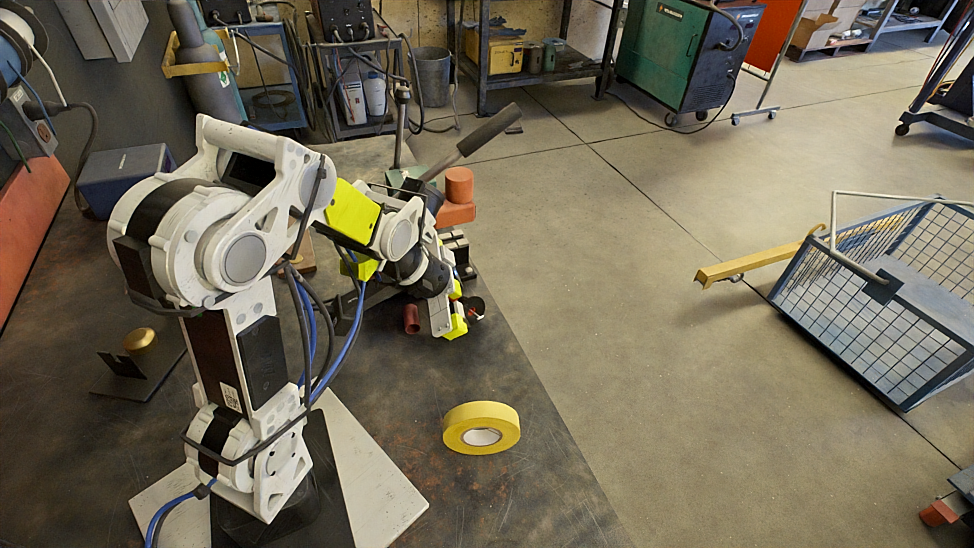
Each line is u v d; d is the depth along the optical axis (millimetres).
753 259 1998
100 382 591
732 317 1931
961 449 1526
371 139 1107
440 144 2968
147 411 570
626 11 3136
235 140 305
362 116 2760
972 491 1214
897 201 2629
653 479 1423
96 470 516
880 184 2762
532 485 518
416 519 488
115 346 641
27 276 750
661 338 1837
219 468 367
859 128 3330
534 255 2188
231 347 325
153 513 476
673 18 2929
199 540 459
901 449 1520
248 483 382
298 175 311
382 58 3547
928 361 1709
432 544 471
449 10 3375
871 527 1339
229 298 302
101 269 752
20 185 769
